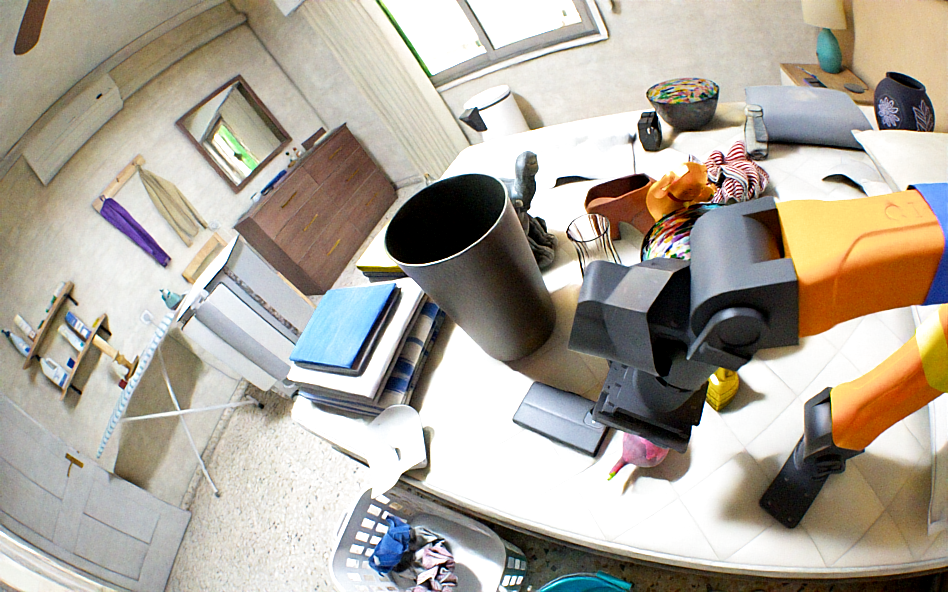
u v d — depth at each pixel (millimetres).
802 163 603
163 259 1843
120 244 1564
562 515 473
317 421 859
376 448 682
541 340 666
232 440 2104
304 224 2389
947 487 125
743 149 619
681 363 224
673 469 434
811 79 796
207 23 1674
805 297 128
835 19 546
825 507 277
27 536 618
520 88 2062
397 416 682
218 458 2067
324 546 1257
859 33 522
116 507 1342
